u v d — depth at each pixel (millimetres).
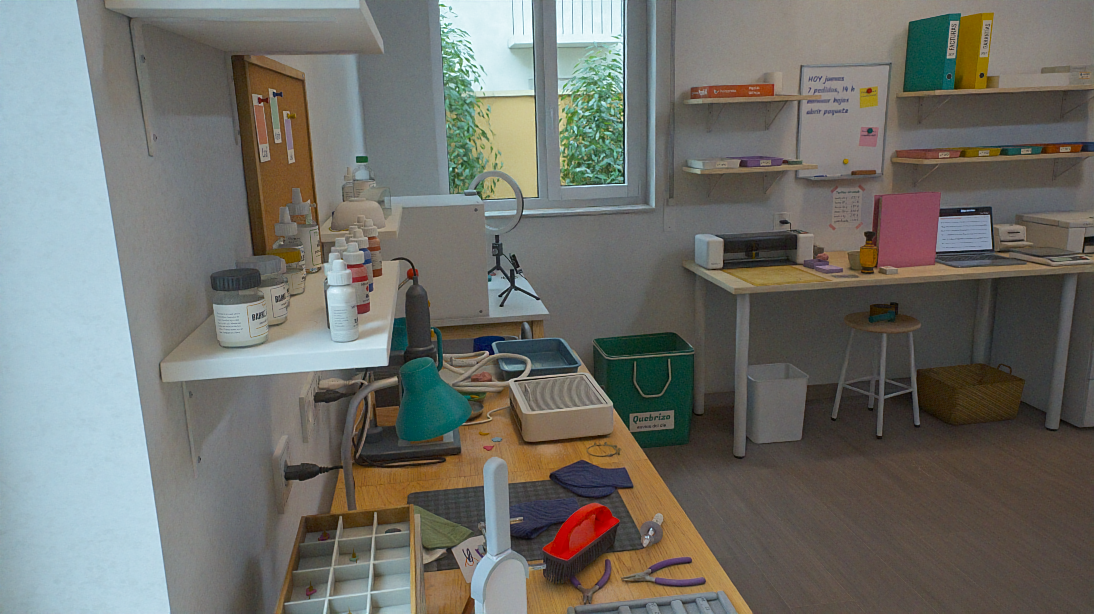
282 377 1214
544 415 1673
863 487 3093
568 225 3660
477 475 1556
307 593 840
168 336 704
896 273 3308
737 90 3406
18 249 591
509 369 2038
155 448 656
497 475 862
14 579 644
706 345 3898
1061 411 3676
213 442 823
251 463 983
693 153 3675
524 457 1632
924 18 3701
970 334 4106
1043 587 2440
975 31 3485
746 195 3759
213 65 923
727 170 3459
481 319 2789
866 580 2490
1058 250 3501
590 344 3805
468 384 1986
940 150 3748
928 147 3845
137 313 634
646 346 3708
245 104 1020
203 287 821
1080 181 4007
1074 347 3580
